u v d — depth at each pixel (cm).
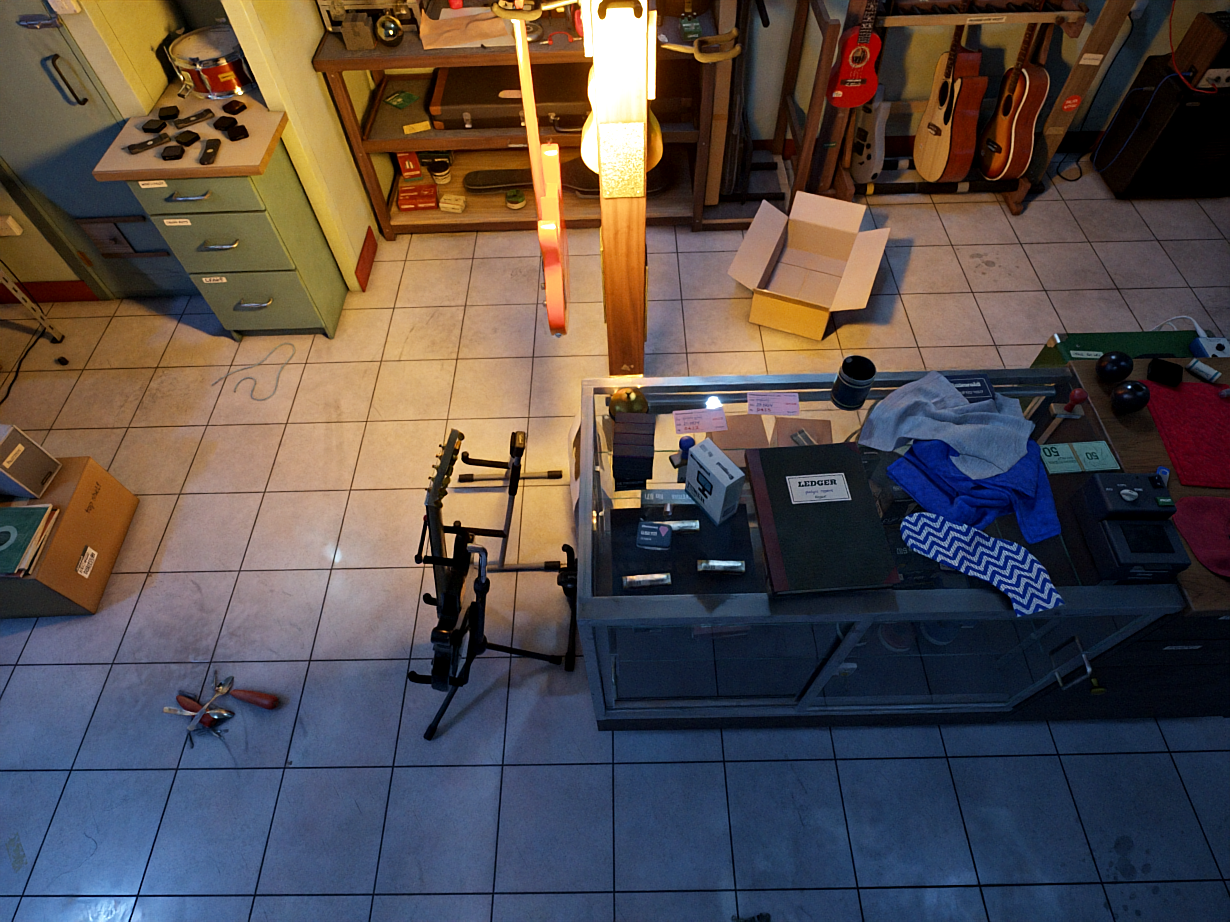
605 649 138.2
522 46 139.3
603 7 118.2
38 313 275.4
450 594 159.2
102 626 215.8
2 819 185.4
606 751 191.4
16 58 217.0
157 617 217.0
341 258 284.1
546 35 256.0
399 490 241.2
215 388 269.9
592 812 183.0
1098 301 283.7
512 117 276.8
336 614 216.1
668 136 276.3
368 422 258.4
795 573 119.1
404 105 291.4
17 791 189.3
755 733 193.0
